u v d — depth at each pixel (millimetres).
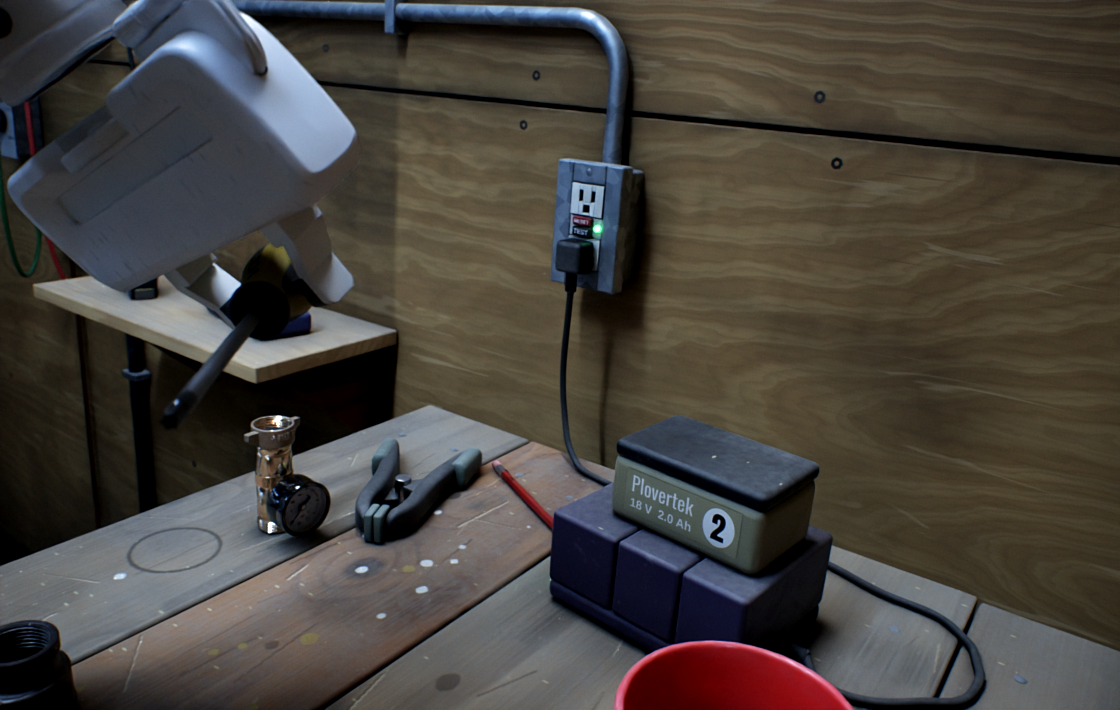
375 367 1063
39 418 1648
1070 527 662
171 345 958
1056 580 676
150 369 1380
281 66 324
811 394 758
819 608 630
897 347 708
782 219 740
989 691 555
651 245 818
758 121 734
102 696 495
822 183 715
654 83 781
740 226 763
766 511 518
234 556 641
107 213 403
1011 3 613
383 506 676
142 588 596
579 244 777
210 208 362
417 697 512
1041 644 608
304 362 928
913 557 737
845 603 638
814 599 592
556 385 918
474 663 545
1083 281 623
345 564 641
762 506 512
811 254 732
